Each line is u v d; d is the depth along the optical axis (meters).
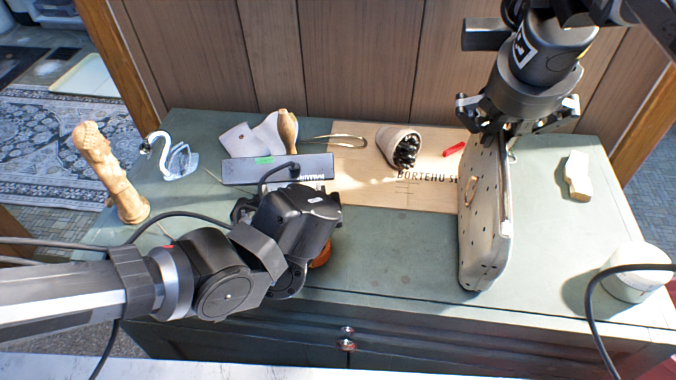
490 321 0.528
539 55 0.332
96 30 0.735
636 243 0.527
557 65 0.336
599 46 0.641
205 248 0.327
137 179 0.714
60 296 0.240
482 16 0.631
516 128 0.481
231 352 0.771
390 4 0.637
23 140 2.119
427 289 0.557
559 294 0.547
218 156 0.749
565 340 0.536
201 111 0.842
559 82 0.363
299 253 0.364
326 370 0.536
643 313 0.526
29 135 2.145
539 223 0.626
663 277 0.495
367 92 0.763
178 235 0.630
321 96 0.784
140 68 0.796
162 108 0.865
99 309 0.255
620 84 0.682
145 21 0.720
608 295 0.544
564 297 0.544
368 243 0.610
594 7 0.260
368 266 0.583
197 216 0.348
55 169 1.966
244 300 0.346
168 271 0.291
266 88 0.788
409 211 0.649
